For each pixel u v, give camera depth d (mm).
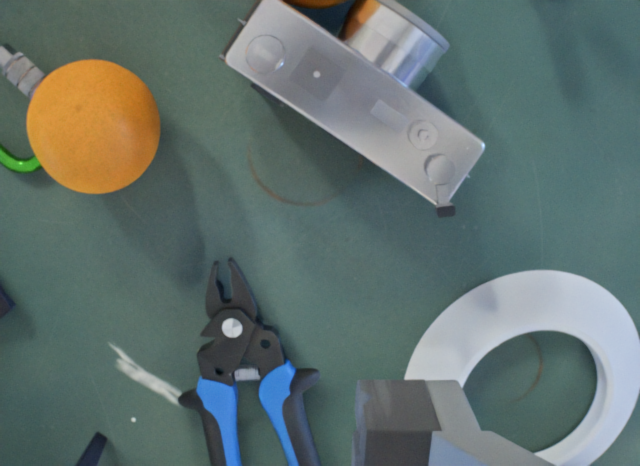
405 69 354
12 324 450
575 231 445
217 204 433
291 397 445
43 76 396
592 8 406
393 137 337
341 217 437
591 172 434
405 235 442
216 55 408
